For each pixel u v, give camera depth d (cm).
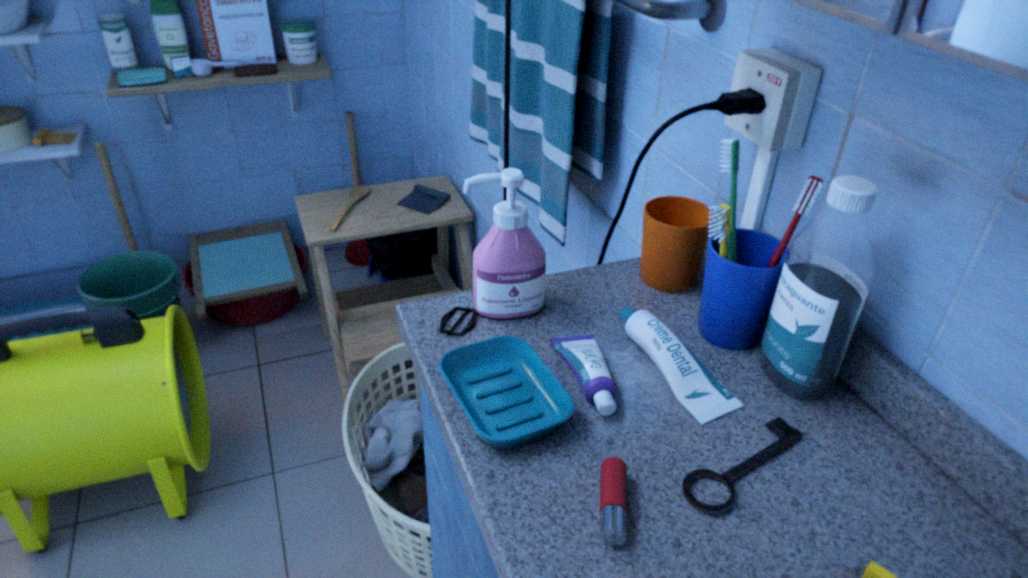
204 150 209.0
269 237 220.3
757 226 75.5
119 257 188.6
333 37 205.1
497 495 54.4
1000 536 52.6
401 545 132.3
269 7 194.7
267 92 206.6
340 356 169.5
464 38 159.1
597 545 51.0
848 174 63.2
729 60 75.5
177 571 140.9
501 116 117.6
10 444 127.5
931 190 55.7
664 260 75.1
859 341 63.4
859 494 55.5
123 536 147.1
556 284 78.3
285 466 163.6
